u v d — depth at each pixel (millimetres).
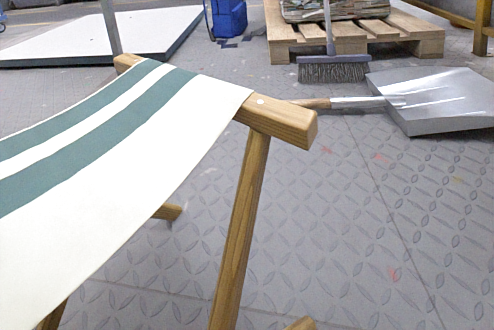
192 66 1403
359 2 1341
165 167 244
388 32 1157
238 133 849
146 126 305
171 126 295
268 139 300
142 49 1531
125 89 394
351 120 837
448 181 600
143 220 197
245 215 267
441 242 489
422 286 433
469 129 738
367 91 976
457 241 487
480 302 406
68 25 2498
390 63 1153
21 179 246
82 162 263
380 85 969
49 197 223
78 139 300
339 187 622
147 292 475
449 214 533
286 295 445
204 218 593
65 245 182
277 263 491
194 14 2231
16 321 141
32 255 175
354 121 831
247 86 1127
